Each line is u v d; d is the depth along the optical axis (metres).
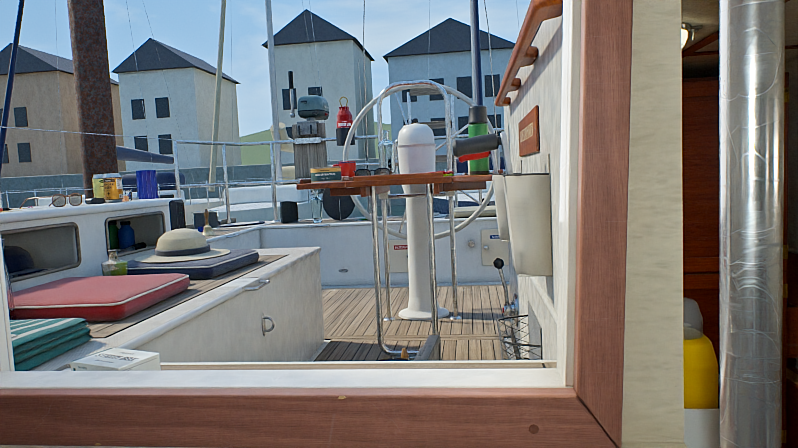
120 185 2.291
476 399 0.590
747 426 0.337
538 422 0.584
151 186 3.164
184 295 1.614
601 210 0.558
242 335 1.729
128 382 0.701
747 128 0.323
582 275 0.566
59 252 2.048
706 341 0.693
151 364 0.835
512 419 0.587
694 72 2.087
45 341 1.039
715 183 1.887
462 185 2.443
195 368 0.964
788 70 1.940
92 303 1.334
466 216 3.904
